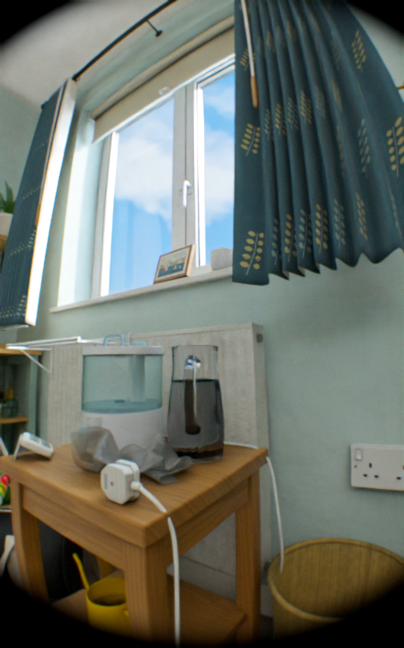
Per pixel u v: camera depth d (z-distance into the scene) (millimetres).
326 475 643
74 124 1599
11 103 1639
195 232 1203
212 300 887
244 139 695
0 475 774
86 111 1614
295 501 671
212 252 878
